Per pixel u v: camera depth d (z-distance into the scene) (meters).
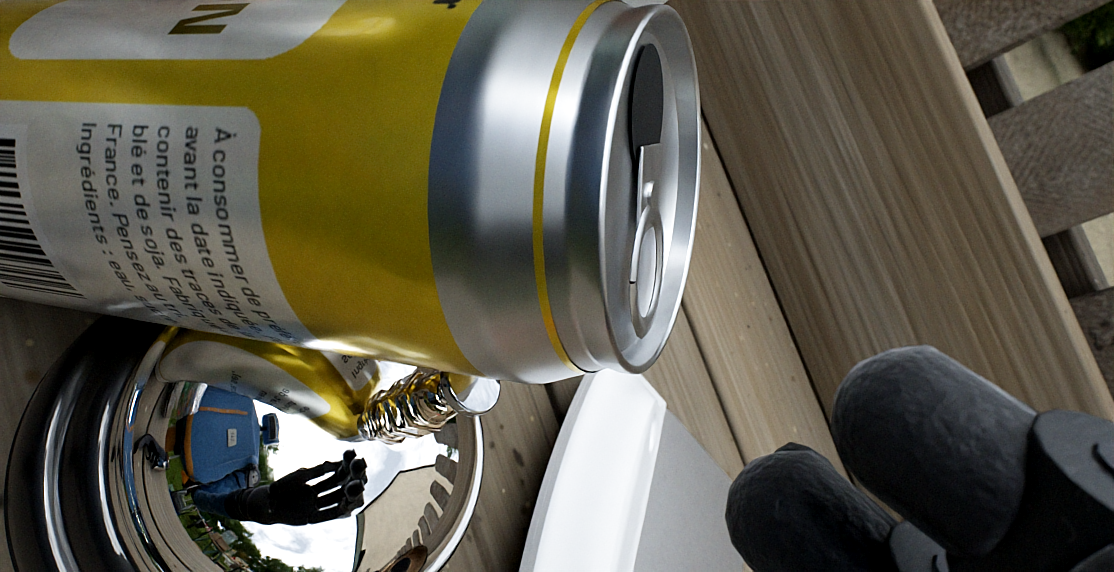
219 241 0.105
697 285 0.364
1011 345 0.343
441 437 0.154
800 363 0.407
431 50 0.094
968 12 0.434
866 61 0.365
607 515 0.227
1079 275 0.435
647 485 0.266
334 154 0.095
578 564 0.217
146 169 0.107
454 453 0.157
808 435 0.388
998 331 0.345
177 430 0.136
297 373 0.141
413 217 0.092
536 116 0.089
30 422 0.154
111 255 0.116
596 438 0.243
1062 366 0.331
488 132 0.088
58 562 0.146
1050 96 0.415
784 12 0.387
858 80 0.369
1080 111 0.407
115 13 0.121
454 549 0.165
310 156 0.096
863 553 0.081
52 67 0.116
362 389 0.145
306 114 0.097
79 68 0.114
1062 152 0.415
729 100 0.413
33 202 0.117
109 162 0.109
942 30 0.351
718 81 0.415
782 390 0.385
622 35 0.092
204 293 0.114
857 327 0.386
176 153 0.105
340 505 0.138
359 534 0.140
